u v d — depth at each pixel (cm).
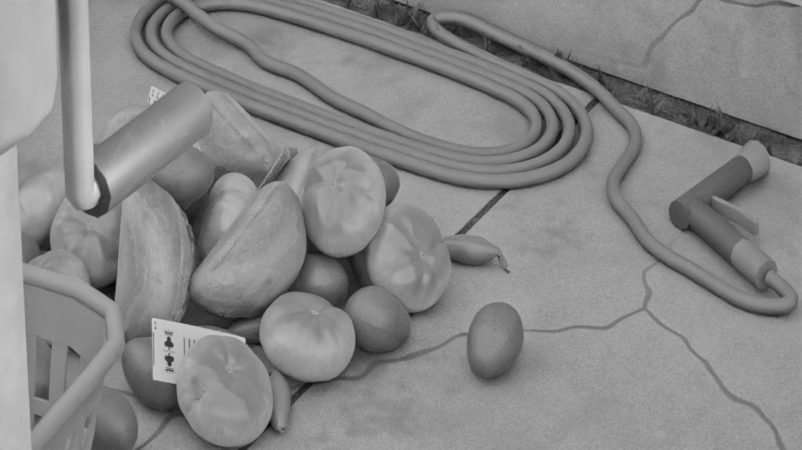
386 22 323.4
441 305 269.4
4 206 112.2
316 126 296.8
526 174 289.2
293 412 252.8
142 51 310.9
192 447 247.5
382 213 263.4
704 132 302.6
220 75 306.9
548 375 259.4
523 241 280.4
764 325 268.2
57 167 290.4
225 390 244.5
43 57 109.0
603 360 261.9
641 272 276.0
